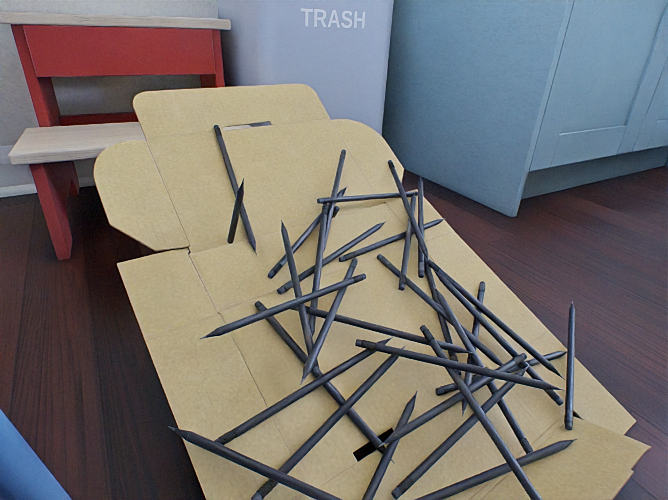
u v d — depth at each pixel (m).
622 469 0.339
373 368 0.400
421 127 1.093
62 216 0.694
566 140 0.888
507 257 0.748
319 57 0.810
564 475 0.346
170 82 0.999
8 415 0.418
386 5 0.833
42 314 0.560
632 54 0.886
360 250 0.492
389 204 0.575
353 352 0.406
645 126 1.029
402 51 1.094
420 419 0.354
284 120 0.583
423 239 0.512
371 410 0.371
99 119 0.894
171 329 0.373
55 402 0.434
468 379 0.402
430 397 0.395
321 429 0.337
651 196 1.062
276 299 0.425
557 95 0.808
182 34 0.772
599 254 0.771
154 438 0.402
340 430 0.352
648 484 0.377
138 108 0.496
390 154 0.625
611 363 0.516
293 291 0.437
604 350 0.537
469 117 0.949
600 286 0.673
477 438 0.378
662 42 0.909
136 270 0.400
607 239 0.829
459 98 0.963
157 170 0.467
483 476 0.341
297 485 0.301
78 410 0.427
